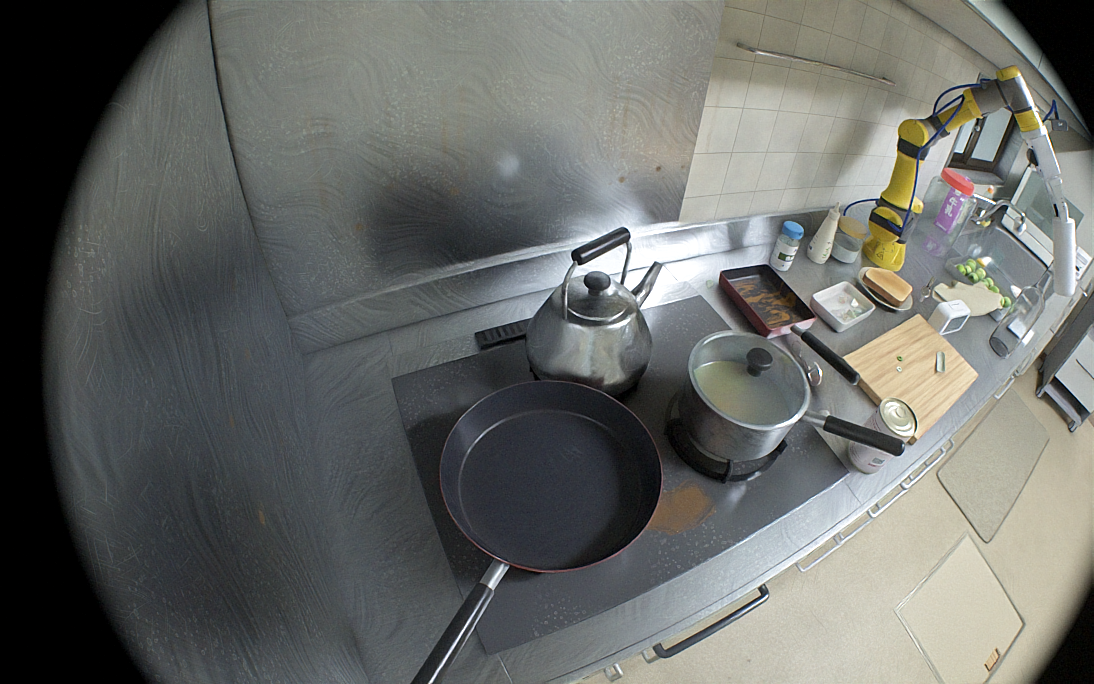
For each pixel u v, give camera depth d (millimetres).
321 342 748
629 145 765
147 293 224
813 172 1012
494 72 574
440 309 827
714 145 838
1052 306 1224
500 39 539
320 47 432
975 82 996
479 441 622
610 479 603
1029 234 1515
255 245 551
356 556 536
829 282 1038
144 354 210
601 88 662
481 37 525
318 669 315
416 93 547
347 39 443
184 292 292
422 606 507
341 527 559
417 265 754
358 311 744
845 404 787
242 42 368
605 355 650
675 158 826
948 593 1318
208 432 291
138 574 139
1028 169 1397
